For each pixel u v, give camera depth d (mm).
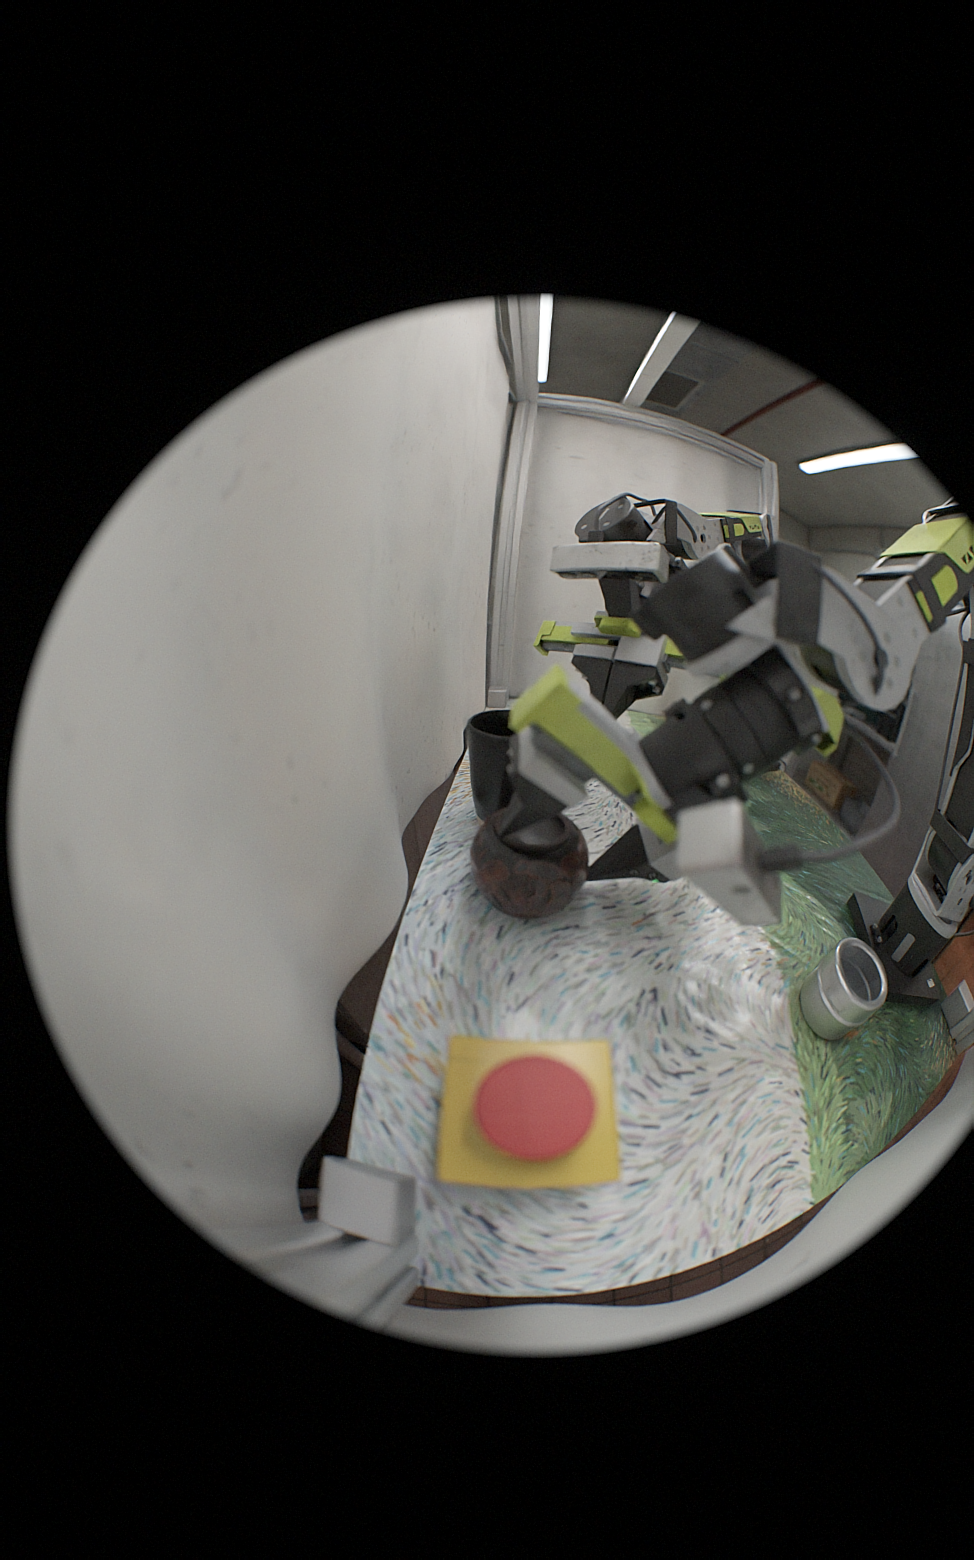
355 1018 550
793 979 200
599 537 196
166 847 53
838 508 857
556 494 453
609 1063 116
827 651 111
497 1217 78
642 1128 125
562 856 224
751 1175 82
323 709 121
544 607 611
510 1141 71
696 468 373
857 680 99
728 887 115
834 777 1686
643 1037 174
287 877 126
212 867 79
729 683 149
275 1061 81
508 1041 123
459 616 350
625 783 186
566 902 239
